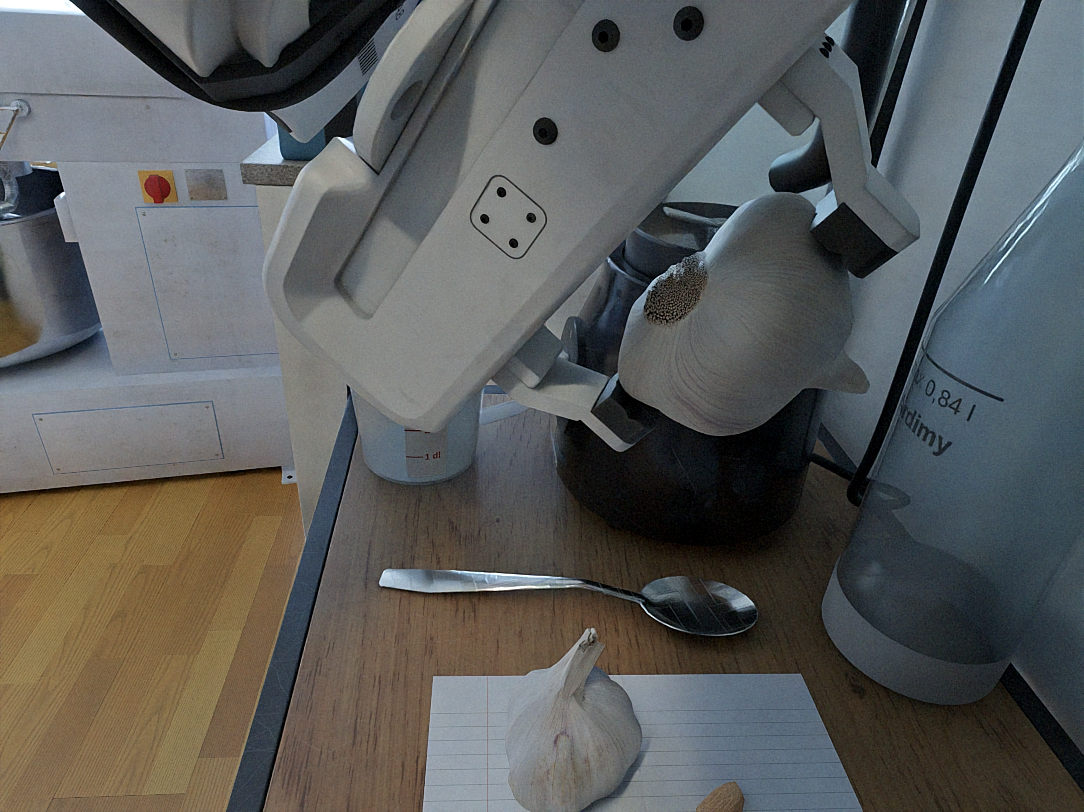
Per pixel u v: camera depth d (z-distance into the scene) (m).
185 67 0.170
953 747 0.316
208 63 0.167
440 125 0.172
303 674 0.327
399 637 0.349
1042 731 0.326
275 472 1.860
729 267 0.172
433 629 0.355
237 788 0.281
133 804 1.111
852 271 0.160
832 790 0.295
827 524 0.446
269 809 0.274
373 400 0.232
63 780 1.136
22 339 1.572
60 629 1.388
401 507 0.434
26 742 1.186
